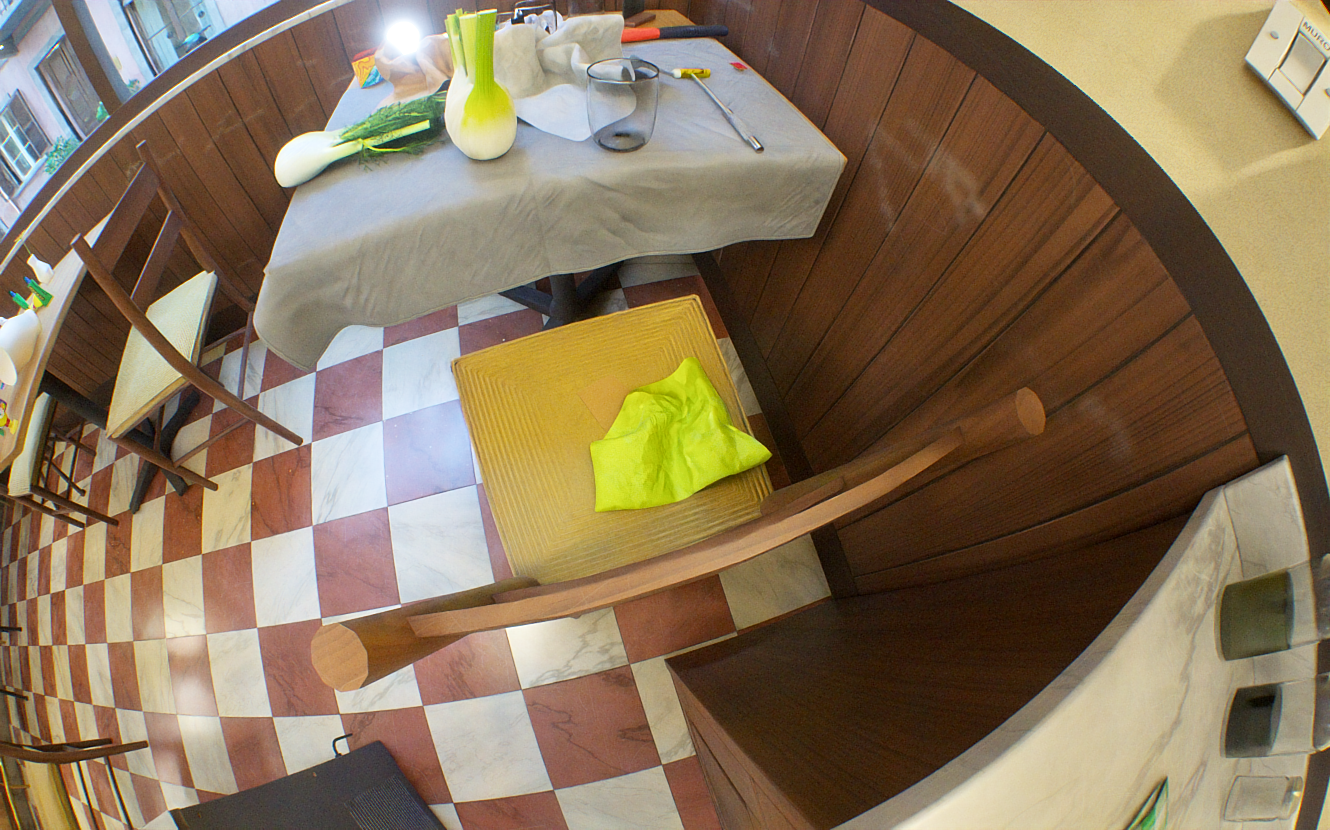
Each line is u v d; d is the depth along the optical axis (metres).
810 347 0.850
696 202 0.507
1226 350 0.150
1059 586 0.277
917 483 0.627
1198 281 0.161
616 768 0.822
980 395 0.466
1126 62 0.131
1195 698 0.104
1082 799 0.094
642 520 0.583
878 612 0.586
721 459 0.554
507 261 0.511
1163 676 0.112
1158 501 0.240
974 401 0.478
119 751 0.460
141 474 0.901
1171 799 0.080
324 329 0.500
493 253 0.490
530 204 0.444
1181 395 0.204
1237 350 0.139
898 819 0.105
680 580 0.193
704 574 0.205
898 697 0.246
